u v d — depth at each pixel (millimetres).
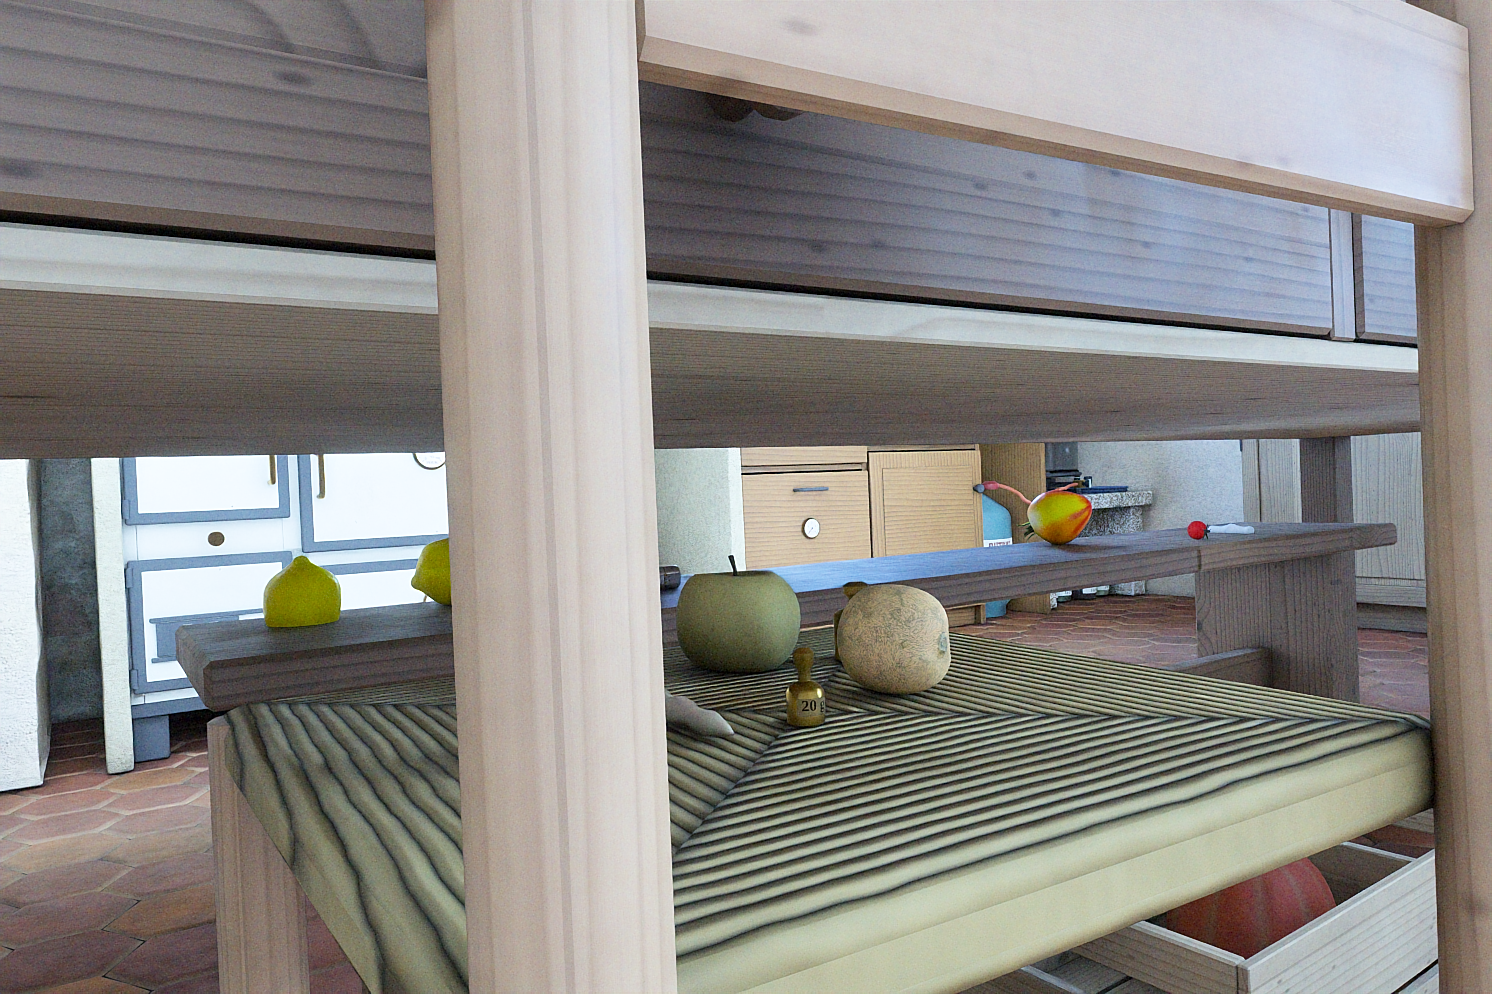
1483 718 329
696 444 1102
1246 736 346
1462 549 331
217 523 2236
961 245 360
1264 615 1627
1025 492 3943
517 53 154
